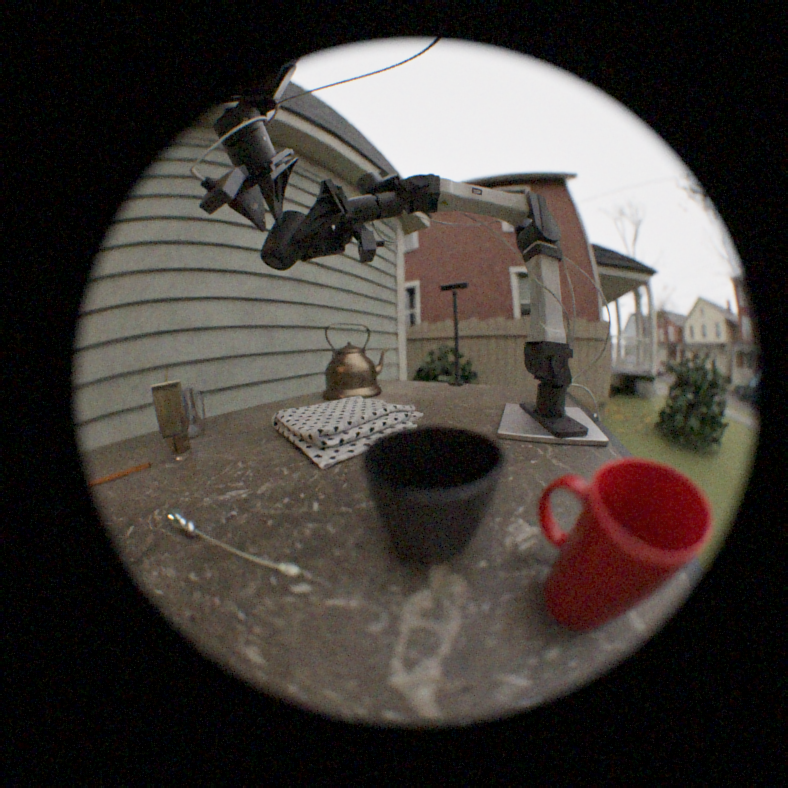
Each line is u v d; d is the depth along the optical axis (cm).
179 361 35.6
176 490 9.1
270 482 17.5
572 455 21.1
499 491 17.4
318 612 5.1
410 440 14.9
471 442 13.8
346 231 25.2
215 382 50.8
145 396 21.7
